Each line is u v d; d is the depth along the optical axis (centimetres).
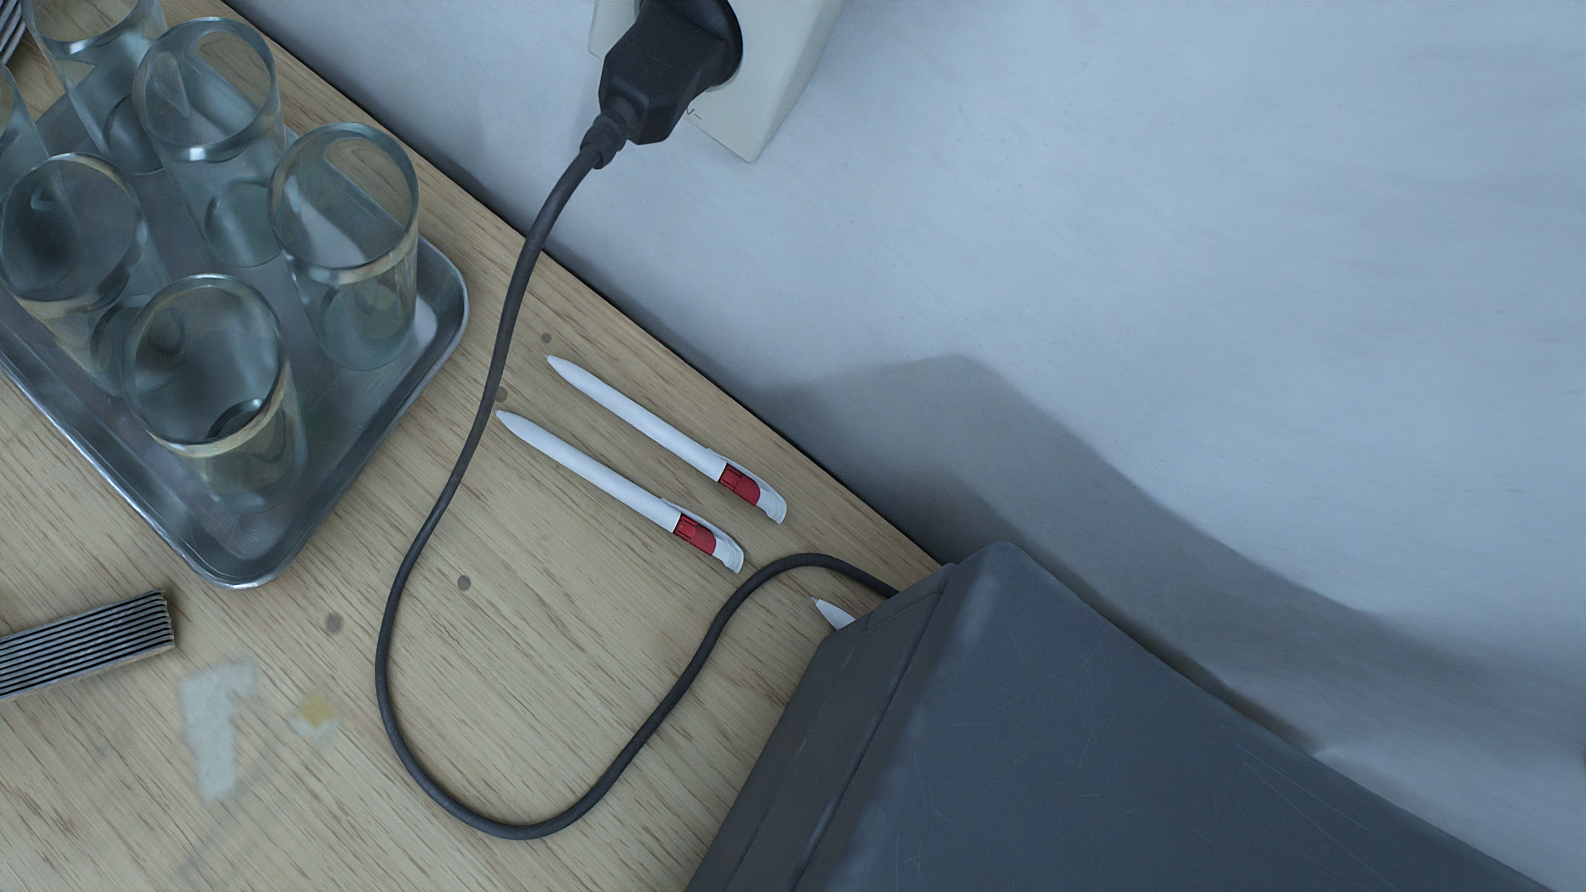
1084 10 23.3
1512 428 25.5
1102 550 36.4
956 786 24.5
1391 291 24.2
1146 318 28.0
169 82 53.0
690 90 27.1
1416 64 21.3
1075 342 30.7
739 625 42.0
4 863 38.2
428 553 43.2
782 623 42.1
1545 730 31.7
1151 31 22.7
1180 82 23.0
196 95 52.2
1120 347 29.4
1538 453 25.8
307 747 40.1
